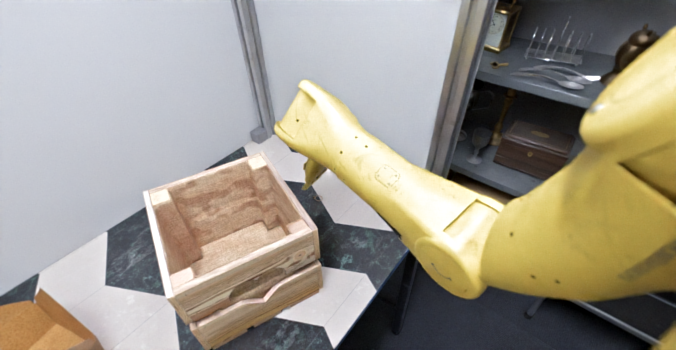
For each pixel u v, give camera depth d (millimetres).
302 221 573
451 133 645
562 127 1299
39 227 710
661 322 1115
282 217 740
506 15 1062
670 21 974
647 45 860
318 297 682
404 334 1325
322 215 843
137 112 766
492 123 1469
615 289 217
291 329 636
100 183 767
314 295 685
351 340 1313
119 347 624
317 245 584
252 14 850
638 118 141
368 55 713
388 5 624
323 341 619
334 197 888
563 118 1280
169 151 869
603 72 1006
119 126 748
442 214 369
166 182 900
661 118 135
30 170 656
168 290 480
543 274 250
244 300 584
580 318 1358
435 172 726
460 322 1354
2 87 578
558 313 1374
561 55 1076
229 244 770
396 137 792
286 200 636
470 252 341
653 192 160
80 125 689
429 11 584
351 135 458
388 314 1385
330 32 742
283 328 638
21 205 669
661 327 1103
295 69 881
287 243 536
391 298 1207
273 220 789
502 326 1340
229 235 789
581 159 205
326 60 796
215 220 742
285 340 622
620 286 212
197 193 676
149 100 776
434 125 660
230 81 928
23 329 620
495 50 1125
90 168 738
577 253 215
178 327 646
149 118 793
